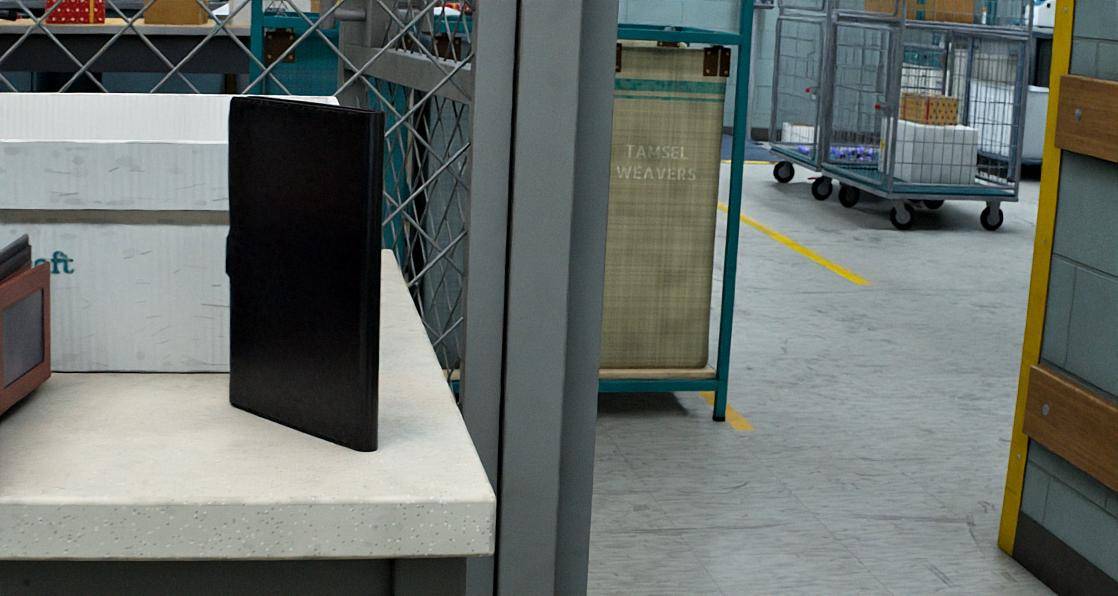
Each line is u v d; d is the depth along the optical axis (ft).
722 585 8.452
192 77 22.582
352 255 2.073
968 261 19.728
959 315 16.205
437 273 11.195
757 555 8.936
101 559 1.884
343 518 1.936
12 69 15.342
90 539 1.874
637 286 11.541
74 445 2.069
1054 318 8.573
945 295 17.297
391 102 6.181
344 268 2.086
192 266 2.417
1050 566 8.526
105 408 2.256
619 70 11.123
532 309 3.974
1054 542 8.489
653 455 10.799
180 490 1.918
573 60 3.848
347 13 6.325
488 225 3.930
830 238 21.006
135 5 22.068
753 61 33.497
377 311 2.087
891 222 22.244
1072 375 8.357
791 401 12.413
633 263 11.498
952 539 9.313
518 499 4.085
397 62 5.861
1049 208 8.605
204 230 2.400
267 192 2.174
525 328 3.982
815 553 9.002
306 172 2.110
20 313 2.183
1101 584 7.948
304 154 2.108
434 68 5.365
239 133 2.198
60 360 2.429
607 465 10.523
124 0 22.401
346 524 1.939
